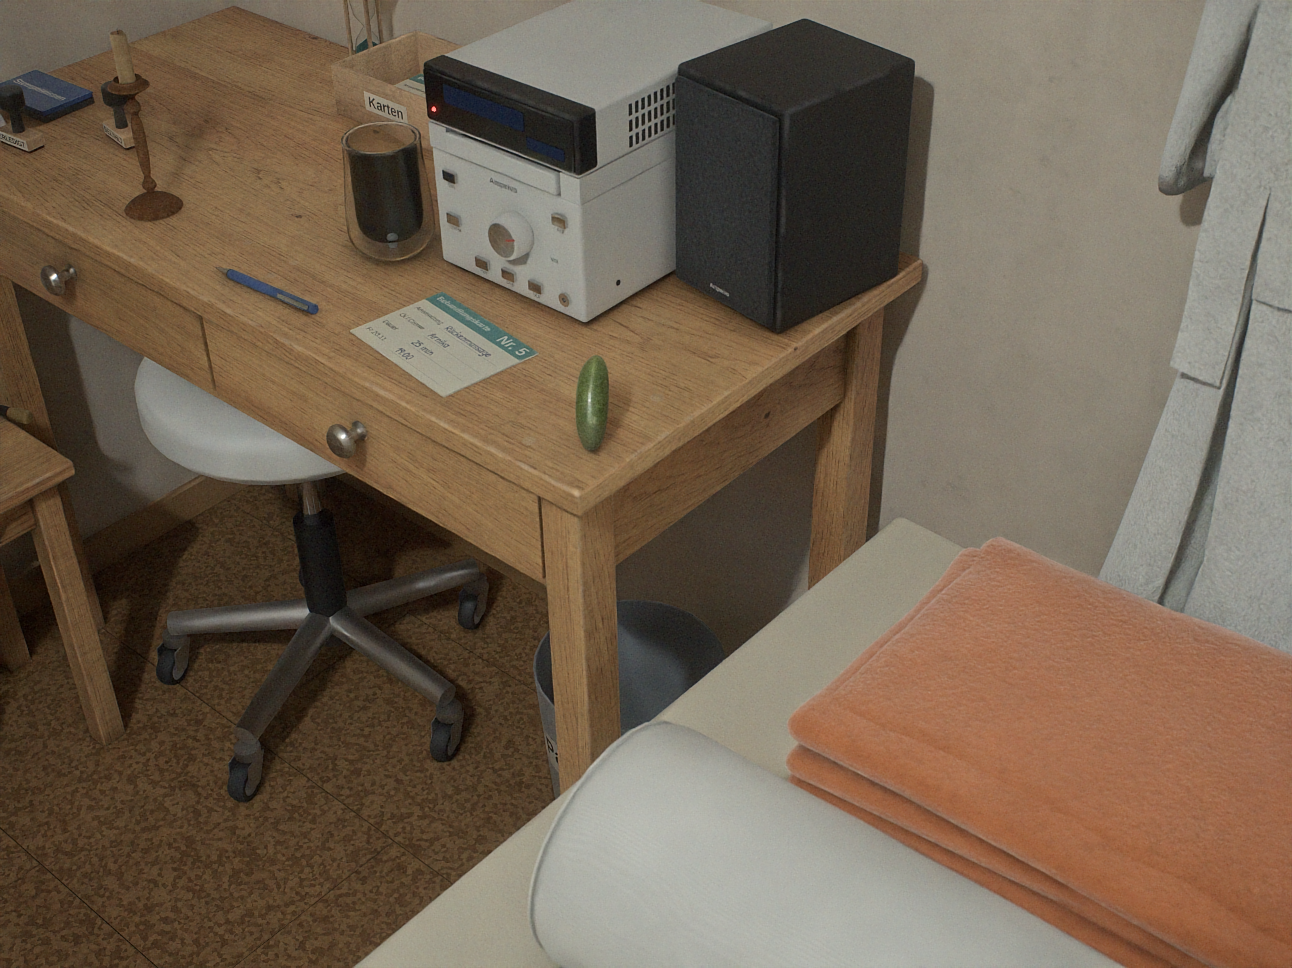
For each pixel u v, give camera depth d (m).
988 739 1.189
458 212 1.598
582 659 1.509
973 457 1.758
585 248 1.507
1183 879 1.095
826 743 1.205
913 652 1.264
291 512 2.591
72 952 1.930
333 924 1.957
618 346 1.531
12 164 1.851
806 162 1.456
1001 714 1.209
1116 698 1.221
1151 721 1.201
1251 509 1.348
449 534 2.514
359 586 2.447
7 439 1.988
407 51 1.986
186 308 1.698
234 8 2.217
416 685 2.138
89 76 2.043
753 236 1.497
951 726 1.199
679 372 1.494
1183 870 1.098
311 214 1.746
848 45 1.521
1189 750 1.177
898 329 1.745
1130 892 1.094
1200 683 1.231
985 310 1.658
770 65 1.487
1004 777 1.164
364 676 2.294
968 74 1.545
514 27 1.594
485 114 1.499
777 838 1.025
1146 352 1.556
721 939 0.998
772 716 1.345
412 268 1.652
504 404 1.457
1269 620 1.396
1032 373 1.656
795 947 0.978
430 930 1.180
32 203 1.775
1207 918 1.075
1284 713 1.206
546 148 1.466
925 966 0.951
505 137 1.496
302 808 2.103
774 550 2.042
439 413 1.448
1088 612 1.297
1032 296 1.613
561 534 1.439
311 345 1.540
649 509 1.515
